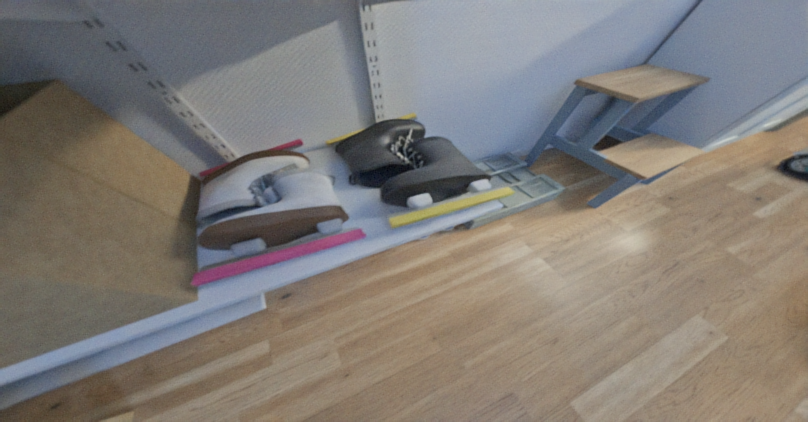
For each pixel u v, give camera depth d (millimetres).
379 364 540
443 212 389
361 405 490
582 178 1004
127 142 364
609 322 602
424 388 509
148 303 286
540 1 513
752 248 756
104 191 288
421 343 569
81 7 279
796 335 580
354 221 435
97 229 254
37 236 203
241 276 359
